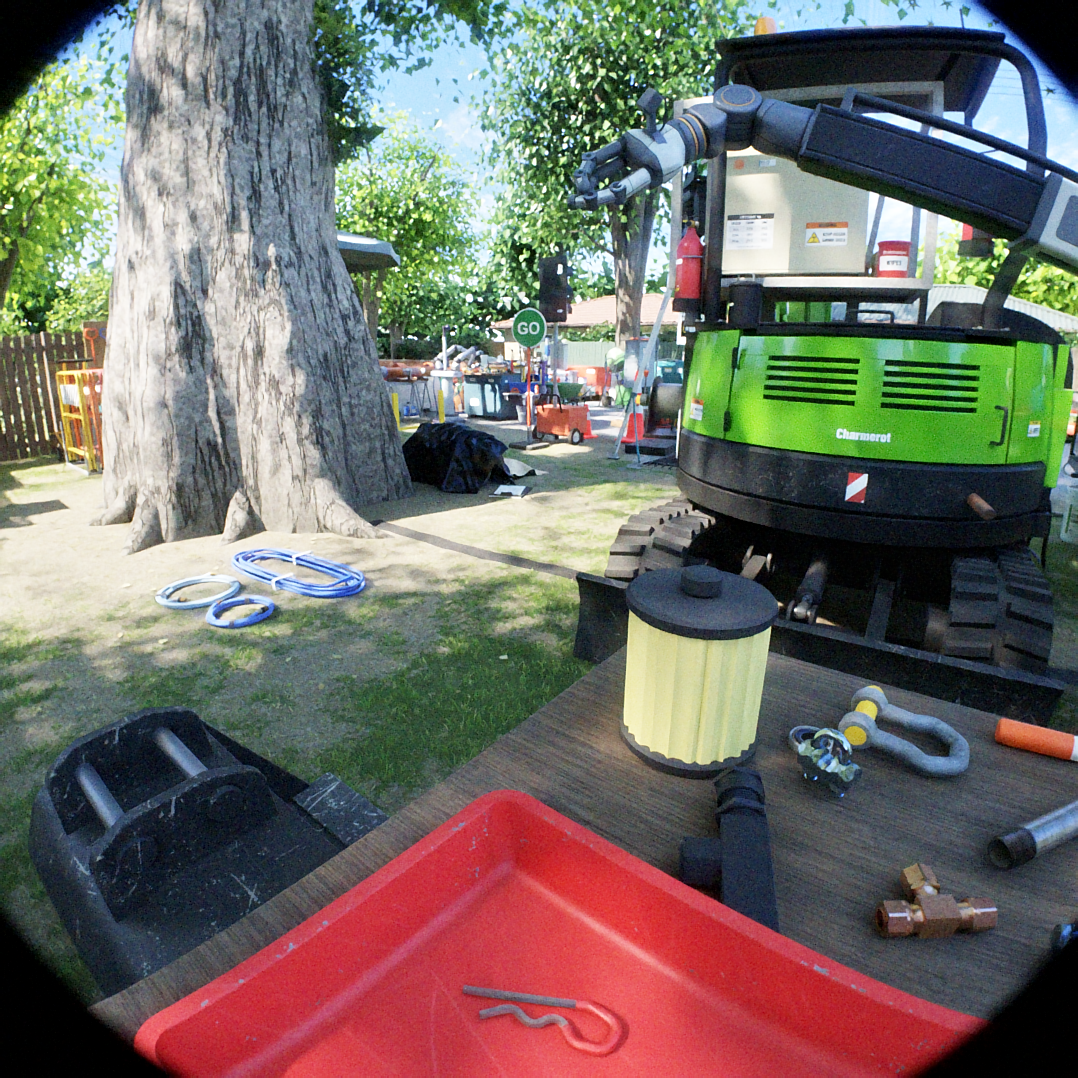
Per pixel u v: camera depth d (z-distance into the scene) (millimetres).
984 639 1657
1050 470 1979
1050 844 291
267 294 3531
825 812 352
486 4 8537
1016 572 1832
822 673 514
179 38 3084
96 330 6492
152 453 3434
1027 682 1398
